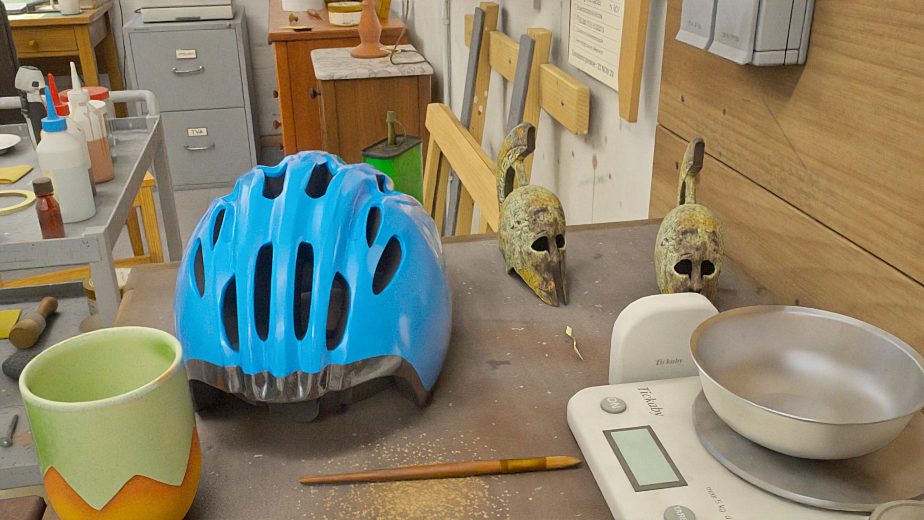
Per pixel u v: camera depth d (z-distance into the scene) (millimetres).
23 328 1533
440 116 1850
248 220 535
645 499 475
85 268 2474
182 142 3649
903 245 610
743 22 692
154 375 500
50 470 441
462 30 2158
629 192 1165
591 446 525
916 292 601
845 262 677
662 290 724
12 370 1439
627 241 876
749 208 814
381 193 592
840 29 656
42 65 3887
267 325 530
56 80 4013
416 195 792
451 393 619
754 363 560
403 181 765
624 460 506
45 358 465
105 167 1359
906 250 607
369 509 505
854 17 639
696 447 518
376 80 2349
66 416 420
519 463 531
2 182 1367
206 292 526
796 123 726
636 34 1013
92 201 1219
